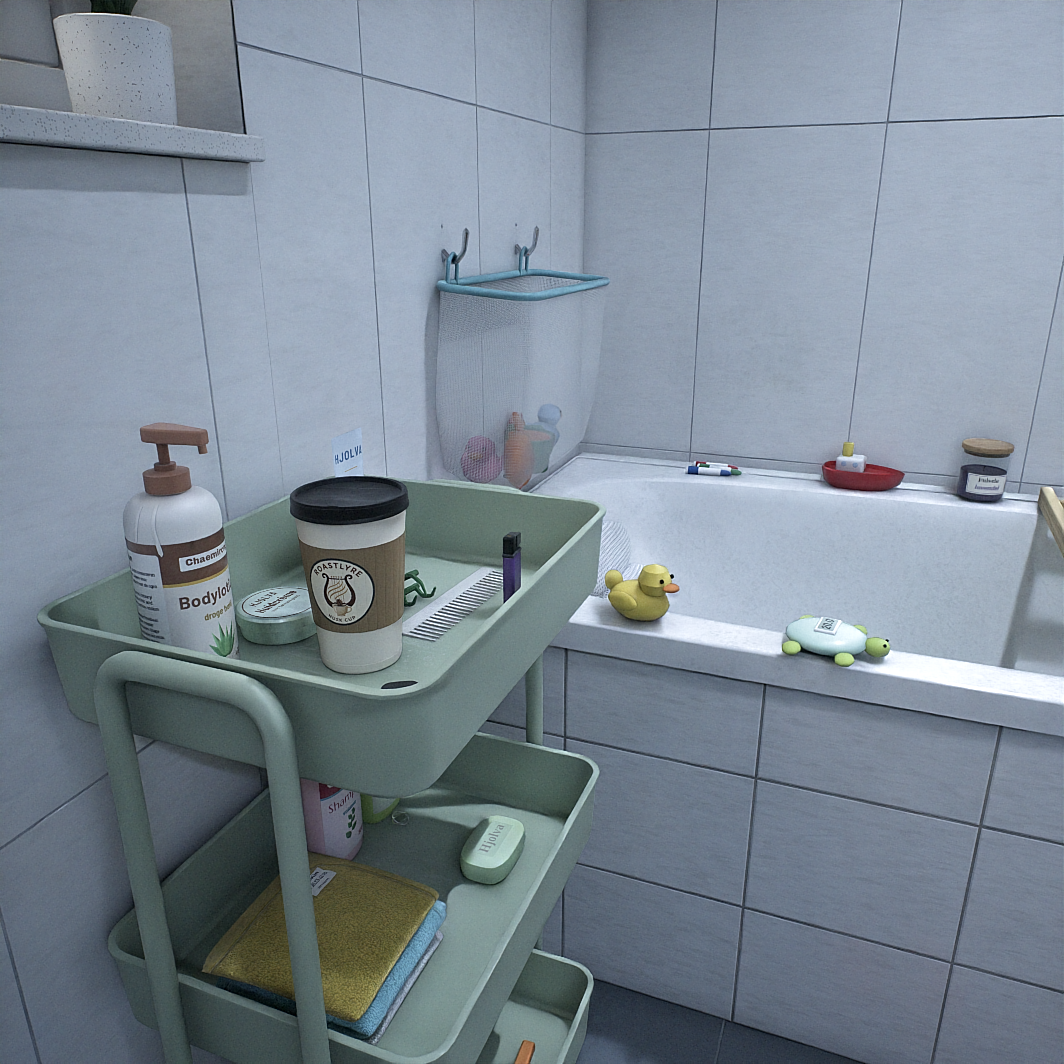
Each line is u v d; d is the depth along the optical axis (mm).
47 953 719
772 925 1139
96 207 675
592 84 1630
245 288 842
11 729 662
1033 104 1396
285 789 558
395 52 1032
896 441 1633
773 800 1080
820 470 1701
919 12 1413
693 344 1714
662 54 1571
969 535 1522
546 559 924
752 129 1556
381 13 996
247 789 941
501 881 920
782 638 1040
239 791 929
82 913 749
